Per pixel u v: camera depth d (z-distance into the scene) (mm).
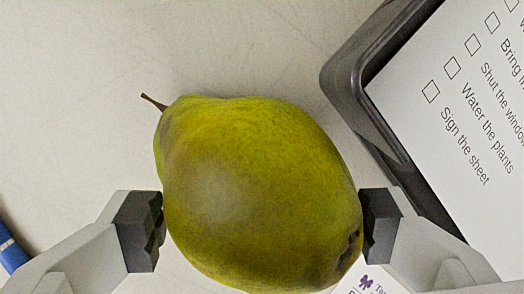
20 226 132
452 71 142
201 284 149
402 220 88
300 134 84
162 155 94
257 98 95
